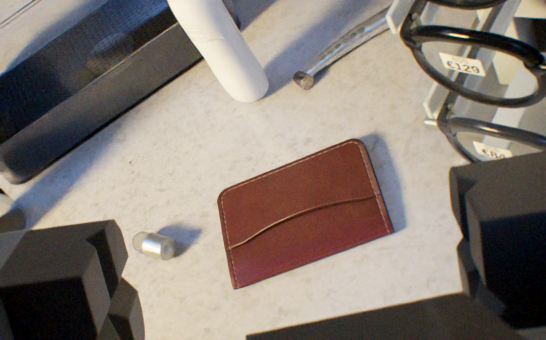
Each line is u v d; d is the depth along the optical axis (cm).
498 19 41.5
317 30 63.2
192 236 57.0
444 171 51.0
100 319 8.6
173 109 65.4
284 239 52.5
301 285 50.9
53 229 9.5
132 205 61.3
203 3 54.2
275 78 62.3
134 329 9.7
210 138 61.7
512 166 8.5
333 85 59.2
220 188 58.4
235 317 51.7
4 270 8.7
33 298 8.3
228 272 53.9
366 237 50.1
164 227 58.6
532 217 7.5
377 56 58.9
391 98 56.2
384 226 49.9
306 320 49.3
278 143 58.4
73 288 8.2
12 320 8.4
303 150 57.0
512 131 35.4
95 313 8.4
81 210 63.4
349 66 59.6
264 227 53.5
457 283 46.4
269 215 53.9
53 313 8.3
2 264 8.8
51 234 9.3
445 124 38.2
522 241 7.6
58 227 9.5
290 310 50.2
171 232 58.1
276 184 55.1
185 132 63.3
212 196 58.3
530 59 31.1
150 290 55.9
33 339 8.5
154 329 53.9
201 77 66.1
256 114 61.0
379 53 59.0
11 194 68.2
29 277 8.4
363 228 50.4
